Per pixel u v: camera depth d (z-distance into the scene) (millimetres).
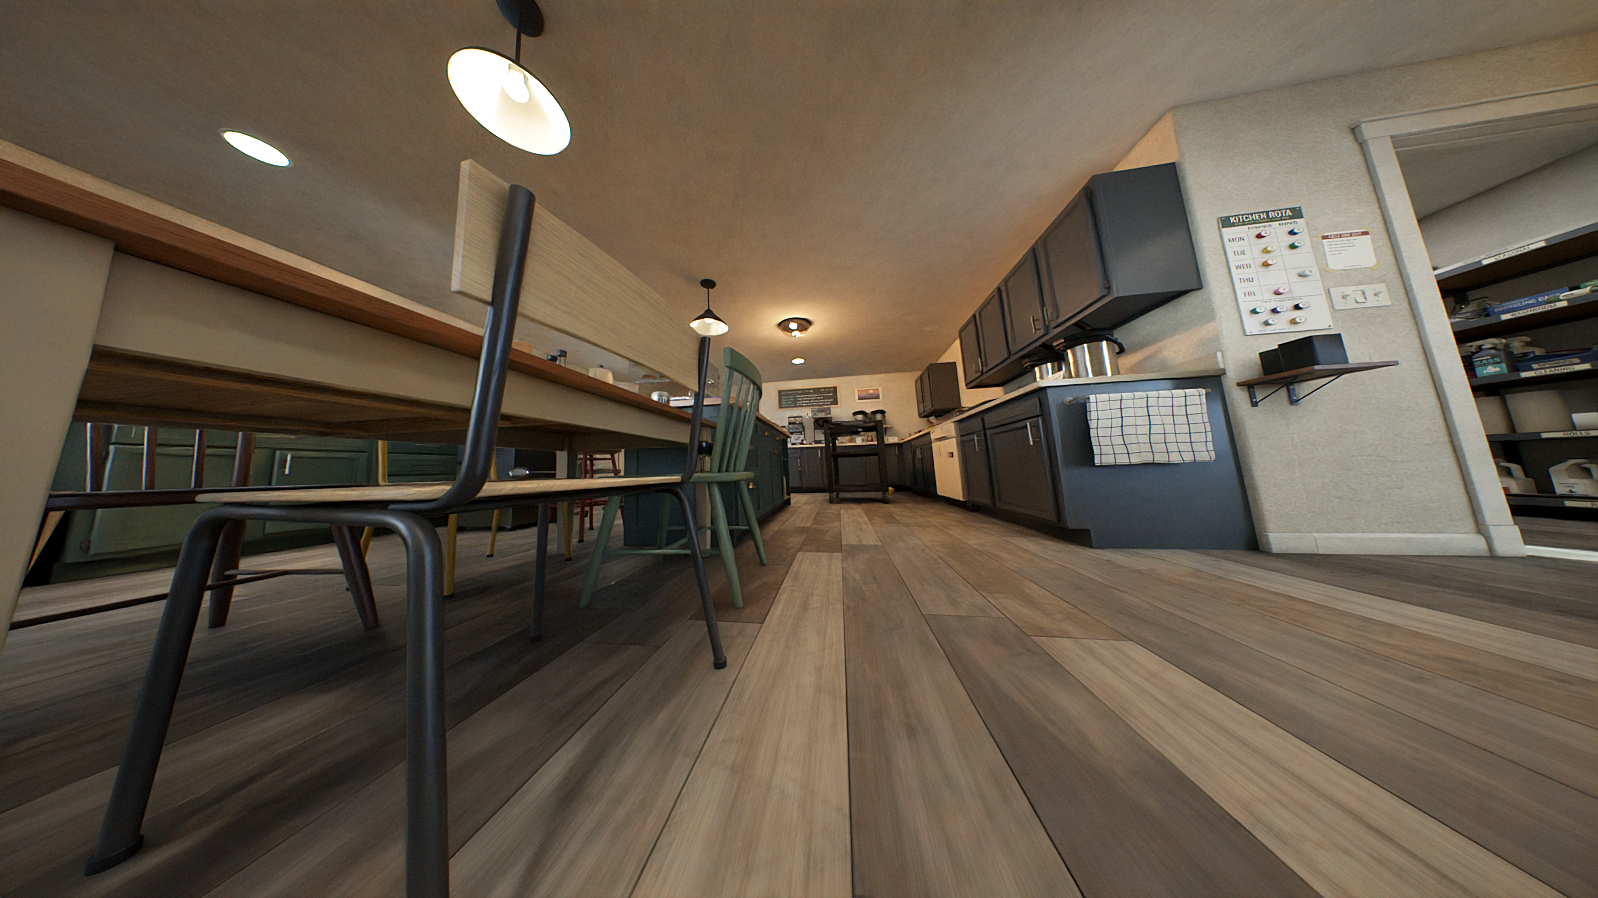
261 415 609
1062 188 1759
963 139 1479
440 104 1281
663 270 2371
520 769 380
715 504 864
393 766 389
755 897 260
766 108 1329
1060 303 1653
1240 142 1307
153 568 1364
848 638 651
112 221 234
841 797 337
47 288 226
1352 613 693
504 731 438
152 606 937
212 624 781
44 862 299
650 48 1130
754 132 1422
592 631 710
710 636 572
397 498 261
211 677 581
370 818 330
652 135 1422
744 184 1678
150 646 700
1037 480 1451
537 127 1087
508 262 278
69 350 231
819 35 1109
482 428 266
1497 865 267
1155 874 267
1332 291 1196
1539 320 1691
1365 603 737
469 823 322
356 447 1902
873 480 4399
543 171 1575
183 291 284
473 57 903
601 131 1399
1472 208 1900
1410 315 1153
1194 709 441
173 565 1405
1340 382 1165
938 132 1444
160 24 1037
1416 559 1027
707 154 1514
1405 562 1002
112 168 1499
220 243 276
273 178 1571
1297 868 269
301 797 354
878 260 2328
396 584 1072
